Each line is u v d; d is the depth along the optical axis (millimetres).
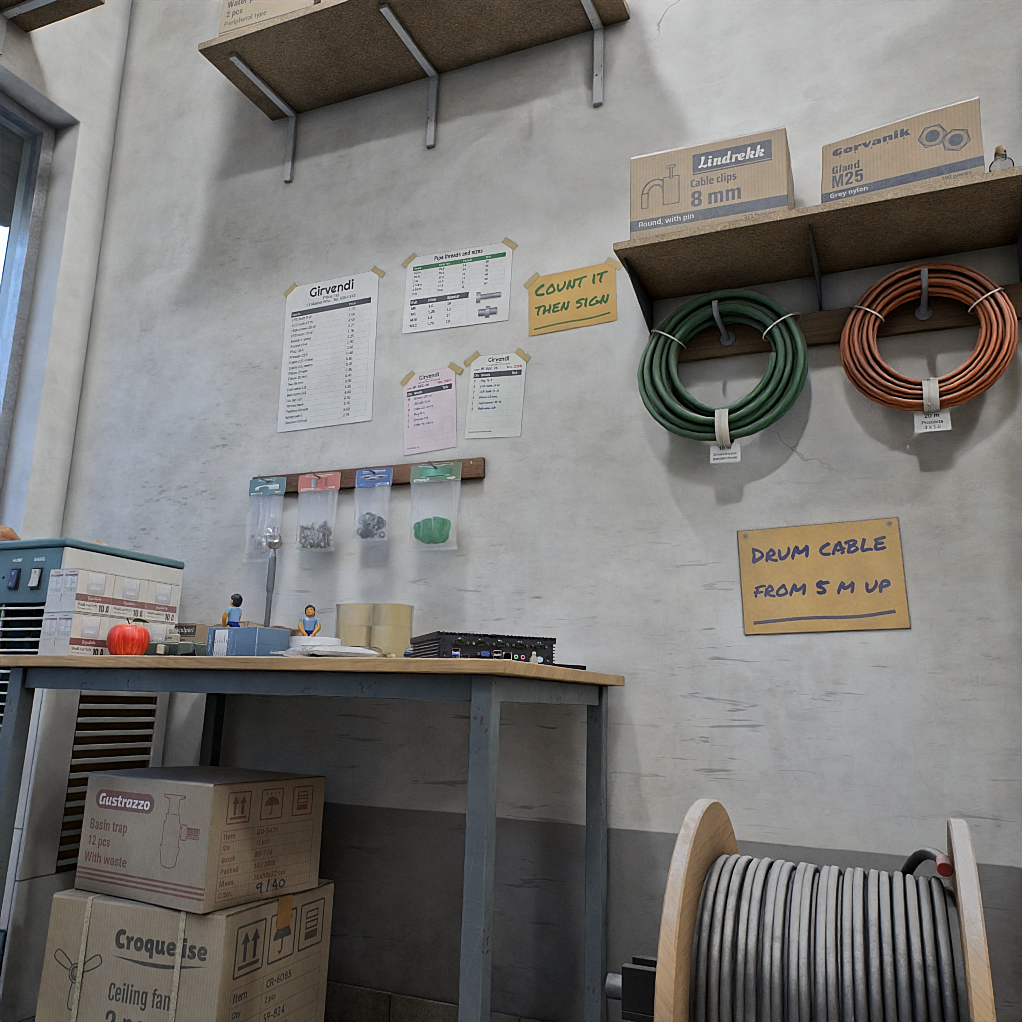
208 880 1595
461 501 2134
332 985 2001
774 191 1737
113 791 1754
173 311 2664
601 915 1734
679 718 1823
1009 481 1671
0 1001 1820
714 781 1770
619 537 1955
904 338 1800
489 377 2173
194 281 2655
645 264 1871
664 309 2024
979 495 1686
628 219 2109
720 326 1856
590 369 2068
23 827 1891
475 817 1303
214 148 2738
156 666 1578
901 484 1745
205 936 1585
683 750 1806
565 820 1874
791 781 1714
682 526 1903
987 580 1651
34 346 2684
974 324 1745
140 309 2724
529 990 1833
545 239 2191
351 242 2441
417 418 2233
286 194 2576
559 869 1858
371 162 2471
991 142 1812
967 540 1678
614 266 2096
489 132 2327
